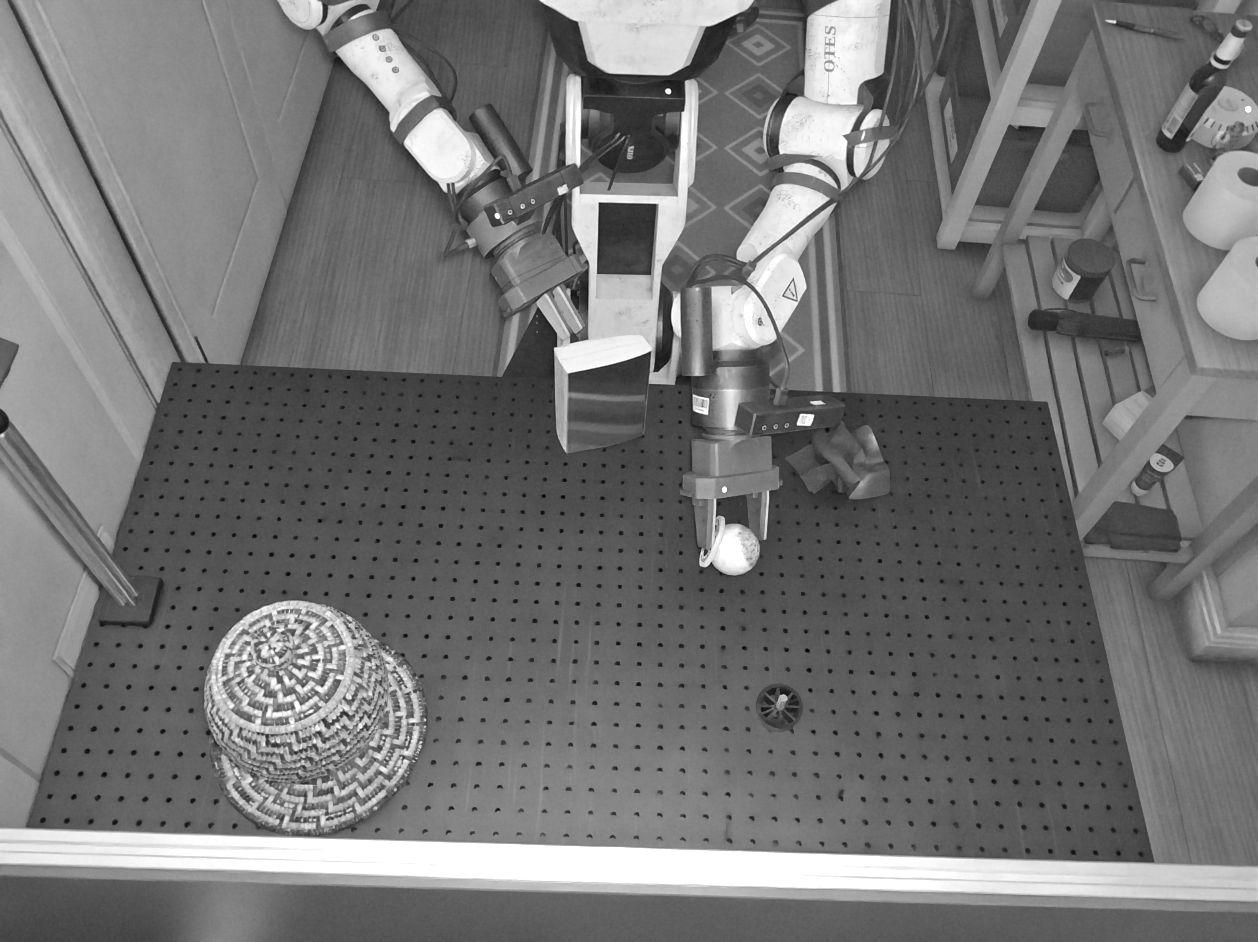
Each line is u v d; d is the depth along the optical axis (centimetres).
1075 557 140.0
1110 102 192.3
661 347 165.3
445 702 125.3
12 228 146.5
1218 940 69.6
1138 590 220.8
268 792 117.7
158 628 128.3
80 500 172.8
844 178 126.0
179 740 121.3
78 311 165.8
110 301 173.7
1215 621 205.7
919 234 272.0
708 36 123.6
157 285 189.3
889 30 316.0
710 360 117.6
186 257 205.3
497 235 133.1
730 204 273.5
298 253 257.9
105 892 62.9
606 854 61.8
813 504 142.3
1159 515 206.2
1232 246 166.3
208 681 108.0
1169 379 165.0
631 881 61.2
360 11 133.1
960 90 288.1
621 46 123.6
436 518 138.2
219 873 60.2
